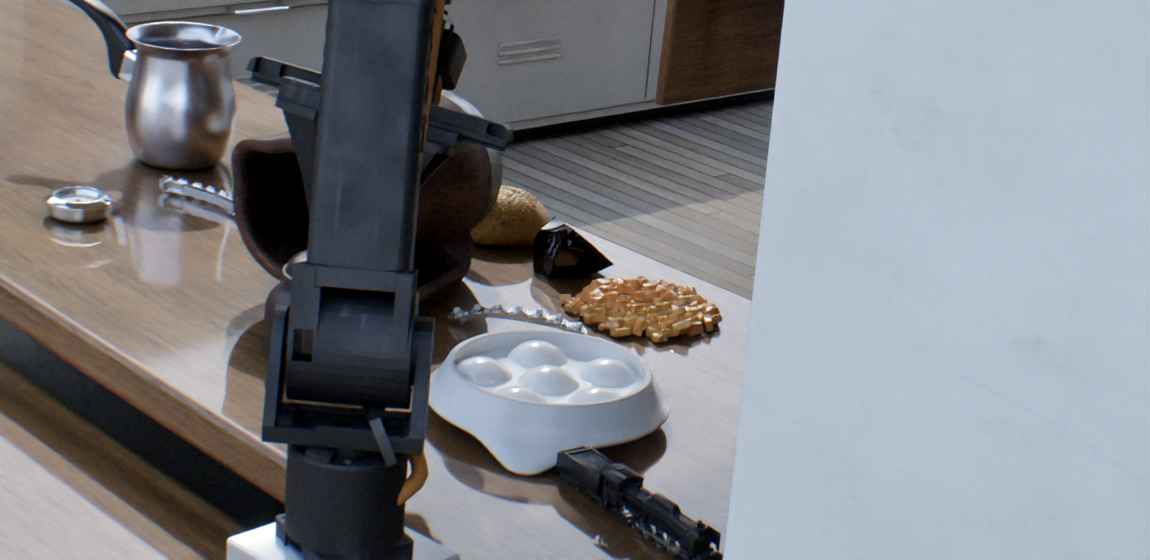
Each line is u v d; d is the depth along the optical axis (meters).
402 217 1.106
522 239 1.664
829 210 0.789
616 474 1.232
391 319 1.100
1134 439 0.708
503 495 1.246
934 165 0.755
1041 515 0.736
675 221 4.599
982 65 0.738
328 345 1.090
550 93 5.036
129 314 1.445
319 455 1.083
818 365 0.799
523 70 4.960
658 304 1.542
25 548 1.228
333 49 1.110
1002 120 0.734
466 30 4.811
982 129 0.740
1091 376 0.718
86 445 1.375
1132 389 0.707
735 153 5.146
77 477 1.328
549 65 5.015
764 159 5.122
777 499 0.818
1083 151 0.713
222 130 1.759
